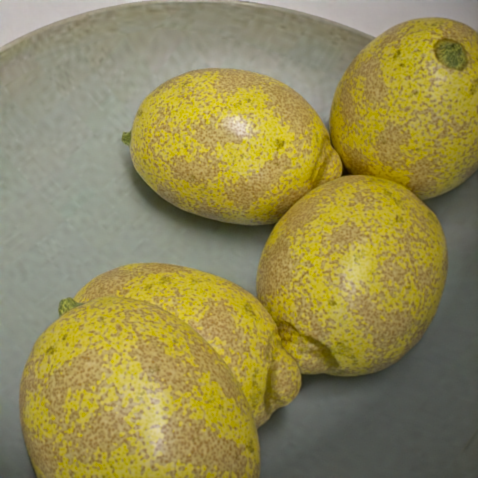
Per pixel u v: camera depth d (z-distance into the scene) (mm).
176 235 547
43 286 518
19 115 559
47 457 364
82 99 574
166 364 361
